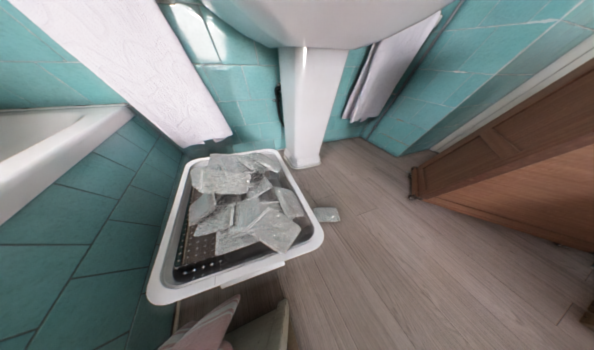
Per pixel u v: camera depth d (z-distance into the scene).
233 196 0.400
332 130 1.026
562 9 0.374
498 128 0.448
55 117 0.409
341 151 1.024
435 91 0.667
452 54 0.576
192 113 0.532
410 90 0.756
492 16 0.466
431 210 0.643
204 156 0.831
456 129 0.894
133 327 0.274
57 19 0.286
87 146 0.319
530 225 0.480
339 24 0.269
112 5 0.293
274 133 0.858
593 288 0.434
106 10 0.296
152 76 0.407
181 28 0.391
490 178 0.411
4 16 0.299
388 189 0.739
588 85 0.304
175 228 0.320
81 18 0.294
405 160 0.957
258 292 0.403
